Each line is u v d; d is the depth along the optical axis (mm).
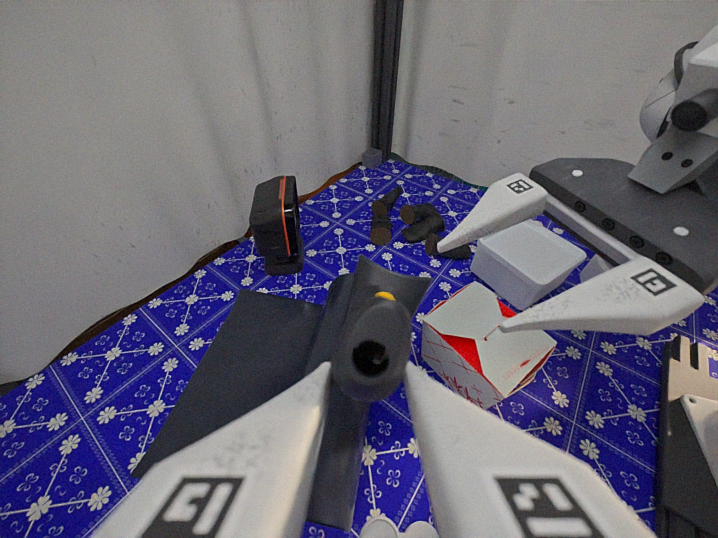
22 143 294
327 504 231
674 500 267
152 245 438
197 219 491
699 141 160
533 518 51
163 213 435
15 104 280
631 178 184
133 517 52
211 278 495
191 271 780
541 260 437
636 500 296
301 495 67
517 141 604
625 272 158
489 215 210
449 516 57
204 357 395
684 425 310
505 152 630
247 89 453
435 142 720
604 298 153
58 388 368
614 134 503
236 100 457
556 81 513
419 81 643
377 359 119
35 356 374
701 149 159
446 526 59
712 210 163
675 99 161
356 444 271
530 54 511
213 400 357
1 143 283
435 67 611
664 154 172
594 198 187
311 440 80
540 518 51
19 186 306
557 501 54
